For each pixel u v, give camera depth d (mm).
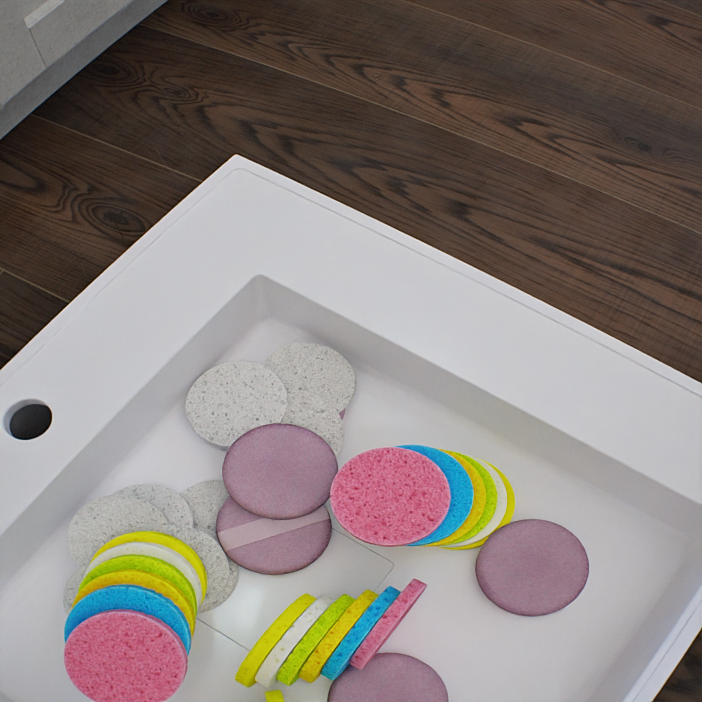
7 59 633
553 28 904
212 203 651
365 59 874
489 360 595
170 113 836
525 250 768
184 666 507
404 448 587
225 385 637
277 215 647
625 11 924
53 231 771
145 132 825
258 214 647
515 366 593
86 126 829
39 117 836
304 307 633
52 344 596
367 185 797
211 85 854
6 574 570
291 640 502
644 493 583
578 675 565
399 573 600
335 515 557
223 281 620
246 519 597
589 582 596
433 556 605
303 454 605
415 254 633
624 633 577
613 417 577
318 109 840
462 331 605
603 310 741
